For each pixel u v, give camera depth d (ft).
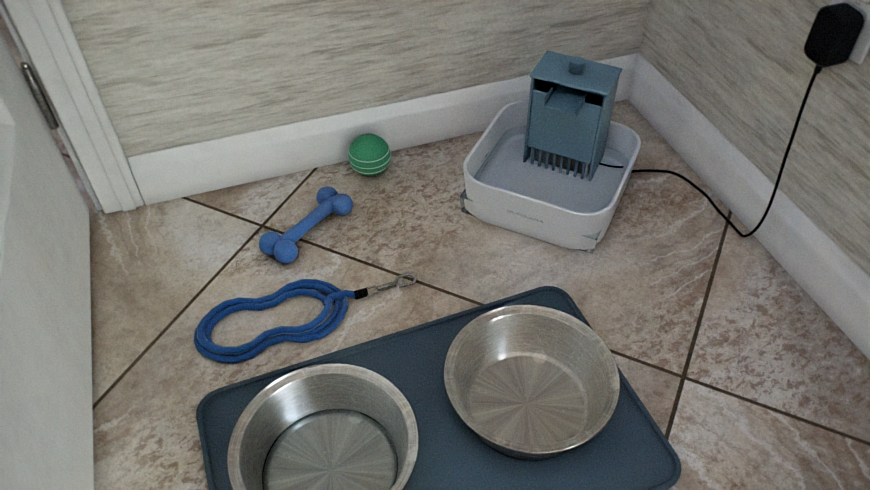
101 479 2.490
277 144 3.490
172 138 3.314
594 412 2.556
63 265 2.738
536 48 3.683
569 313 2.997
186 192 3.499
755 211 3.282
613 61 3.902
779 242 3.180
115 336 2.919
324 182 3.590
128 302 3.044
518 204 3.180
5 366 1.958
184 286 3.108
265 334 2.863
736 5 3.124
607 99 3.185
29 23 2.716
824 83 2.770
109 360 2.837
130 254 3.240
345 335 2.926
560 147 3.445
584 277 3.151
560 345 2.752
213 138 3.389
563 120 3.332
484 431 2.372
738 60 3.198
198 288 3.100
